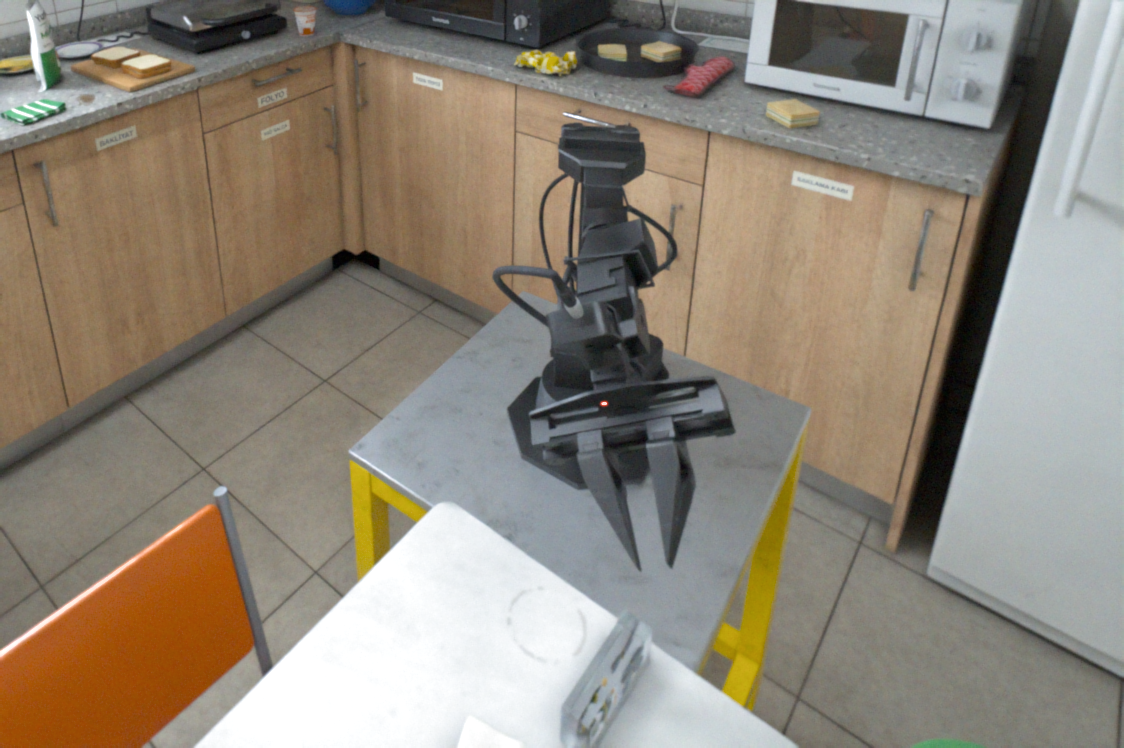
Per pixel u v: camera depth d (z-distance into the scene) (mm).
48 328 1925
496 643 793
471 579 860
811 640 1510
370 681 764
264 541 1766
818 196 1576
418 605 834
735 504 986
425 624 815
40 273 1880
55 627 772
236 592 907
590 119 1852
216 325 2422
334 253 2652
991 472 1426
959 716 1377
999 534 1446
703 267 1798
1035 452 1368
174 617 855
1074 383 1301
